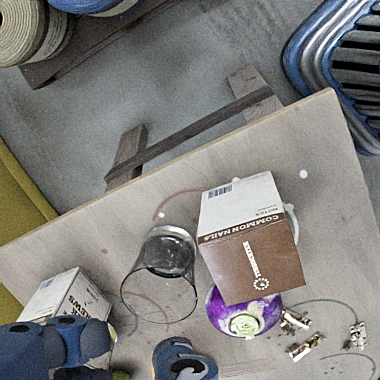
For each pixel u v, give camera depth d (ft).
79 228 1.412
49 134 3.802
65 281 1.423
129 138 3.517
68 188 4.096
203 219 1.089
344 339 1.613
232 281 1.019
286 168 1.228
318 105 1.118
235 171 1.248
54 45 2.688
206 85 3.449
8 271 1.571
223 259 0.984
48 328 0.469
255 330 1.253
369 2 2.309
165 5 3.072
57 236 1.441
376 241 1.337
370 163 3.665
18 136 3.838
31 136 3.828
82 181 4.039
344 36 2.388
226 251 0.971
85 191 4.096
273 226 0.924
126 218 1.371
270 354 1.687
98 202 1.348
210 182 1.275
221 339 1.651
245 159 1.225
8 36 2.220
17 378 0.221
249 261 0.981
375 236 1.326
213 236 0.974
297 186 1.255
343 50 2.331
